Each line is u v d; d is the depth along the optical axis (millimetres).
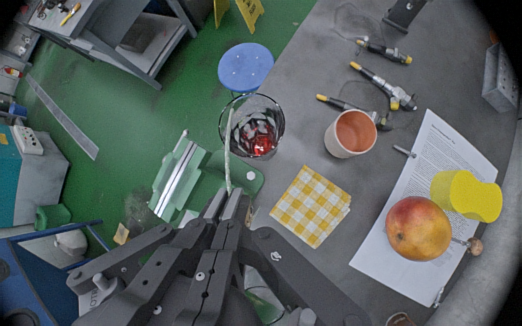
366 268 334
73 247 1348
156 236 82
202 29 1333
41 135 1533
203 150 270
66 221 1541
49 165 1328
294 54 370
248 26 1172
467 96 286
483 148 278
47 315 542
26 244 1133
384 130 323
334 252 349
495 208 223
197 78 1324
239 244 77
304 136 365
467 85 285
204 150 270
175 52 1373
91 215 1524
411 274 312
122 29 823
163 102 1376
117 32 810
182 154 277
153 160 1379
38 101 1868
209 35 1318
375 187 336
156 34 1197
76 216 1579
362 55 341
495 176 267
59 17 604
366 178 340
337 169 352
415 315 303
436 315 292
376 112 337
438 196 283
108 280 64
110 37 793
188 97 1333
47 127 1759
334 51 353
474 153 284
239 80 798
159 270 57
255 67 786
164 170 282
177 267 63
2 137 993
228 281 54
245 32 1262
